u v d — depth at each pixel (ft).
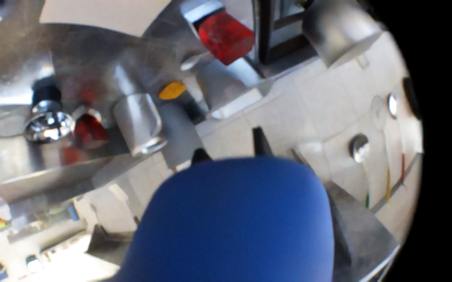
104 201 2.778
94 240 2.872
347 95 0.796
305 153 1.162
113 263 1.779
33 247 4.159
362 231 0.296
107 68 0.522
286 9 0.680
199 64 0.830
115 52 0.461
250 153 1.427
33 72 0.273
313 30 0.414
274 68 1.027
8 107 0.274
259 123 1.342
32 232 4.249
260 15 0.479
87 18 0.246
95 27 0.300
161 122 0.710
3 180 0.306
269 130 1.307
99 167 2.075
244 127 1.417
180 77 0.897
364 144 0.734
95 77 0.529
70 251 6.248
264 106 1.291
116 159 1.992
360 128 0.762
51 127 0.481
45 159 0.576
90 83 0.544
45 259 4.418
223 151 1.552
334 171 1.003
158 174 1.981
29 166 0.473
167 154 1.200
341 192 0.743
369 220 0.290
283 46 0.885
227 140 1.516
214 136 1.572
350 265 0.205
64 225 6.898
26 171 0.449
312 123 1.082
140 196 2.215
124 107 0.804
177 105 1.229
